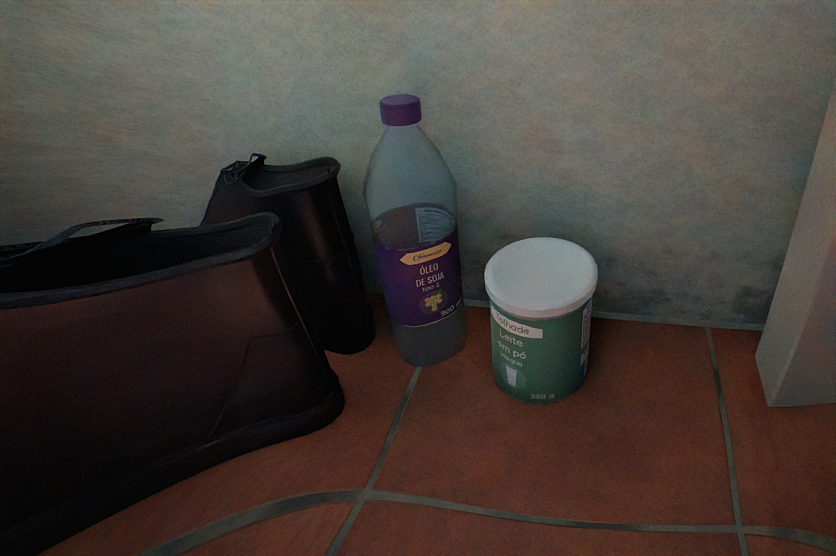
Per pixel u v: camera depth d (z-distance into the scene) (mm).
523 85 416
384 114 353
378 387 406
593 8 386
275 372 307
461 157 448
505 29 396
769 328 450
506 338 389
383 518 296
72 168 472
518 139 438
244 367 300
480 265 501
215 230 308
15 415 283
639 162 443
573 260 422
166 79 425
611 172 448
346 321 421
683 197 456
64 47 418
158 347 282
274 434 331
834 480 341
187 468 326
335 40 404
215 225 309
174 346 284
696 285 500
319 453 330
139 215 499
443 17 394
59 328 266
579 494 333
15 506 309
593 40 397
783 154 433
